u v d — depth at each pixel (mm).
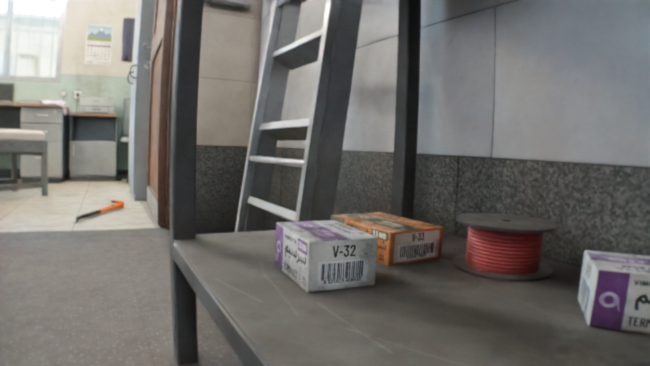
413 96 913
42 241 1511
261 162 1332
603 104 581
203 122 1818
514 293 474
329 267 475
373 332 366
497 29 760
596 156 595
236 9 1832
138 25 2817
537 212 685
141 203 2710
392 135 1058
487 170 785
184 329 711
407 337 356
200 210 1838
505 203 747
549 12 656
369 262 496
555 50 652
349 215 723
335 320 392
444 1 882
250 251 644
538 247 543
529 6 691
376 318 399
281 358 311
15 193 2826
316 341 344
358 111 1193
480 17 795
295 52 1189
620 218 553
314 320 390
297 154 1530
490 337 353
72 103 4196
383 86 1089
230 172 1891
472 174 819
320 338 351
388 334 362
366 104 1158
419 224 655
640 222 525
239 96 1886
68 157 4228
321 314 405
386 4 1069
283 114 1662
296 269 497
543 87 678
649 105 518
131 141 3001
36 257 1291
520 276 528
